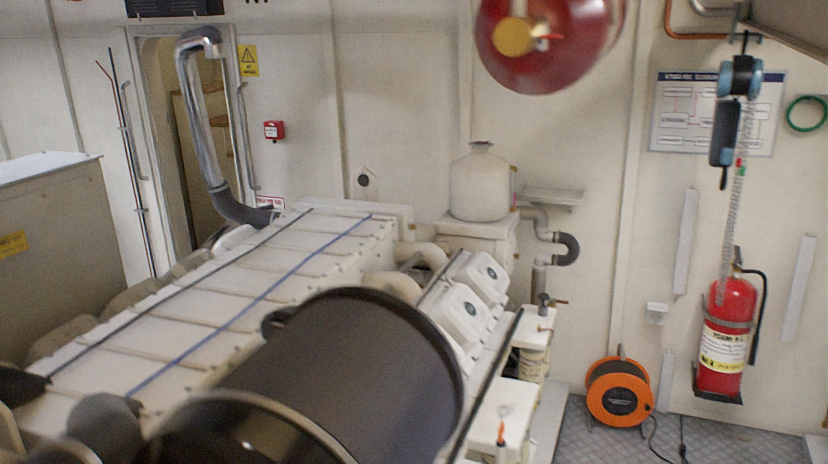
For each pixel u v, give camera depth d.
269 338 0.892
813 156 2.241
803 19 1.112
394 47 2.682
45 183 1.764
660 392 2.733
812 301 2.415
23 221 1.709
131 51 3.216
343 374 0.783
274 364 0.783
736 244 2.445
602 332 2.789
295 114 2.984
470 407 1.738
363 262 1.911
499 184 2.275
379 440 0.752
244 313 1.515
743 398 2.654
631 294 2.676
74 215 1.860
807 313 2.437
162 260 3.648
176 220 3.553
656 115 2.382
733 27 1.848
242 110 3.000
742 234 2.424
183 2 2.852
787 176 2.295
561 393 2.856
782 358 2.534
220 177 2.752
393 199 2.948
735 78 1.899
